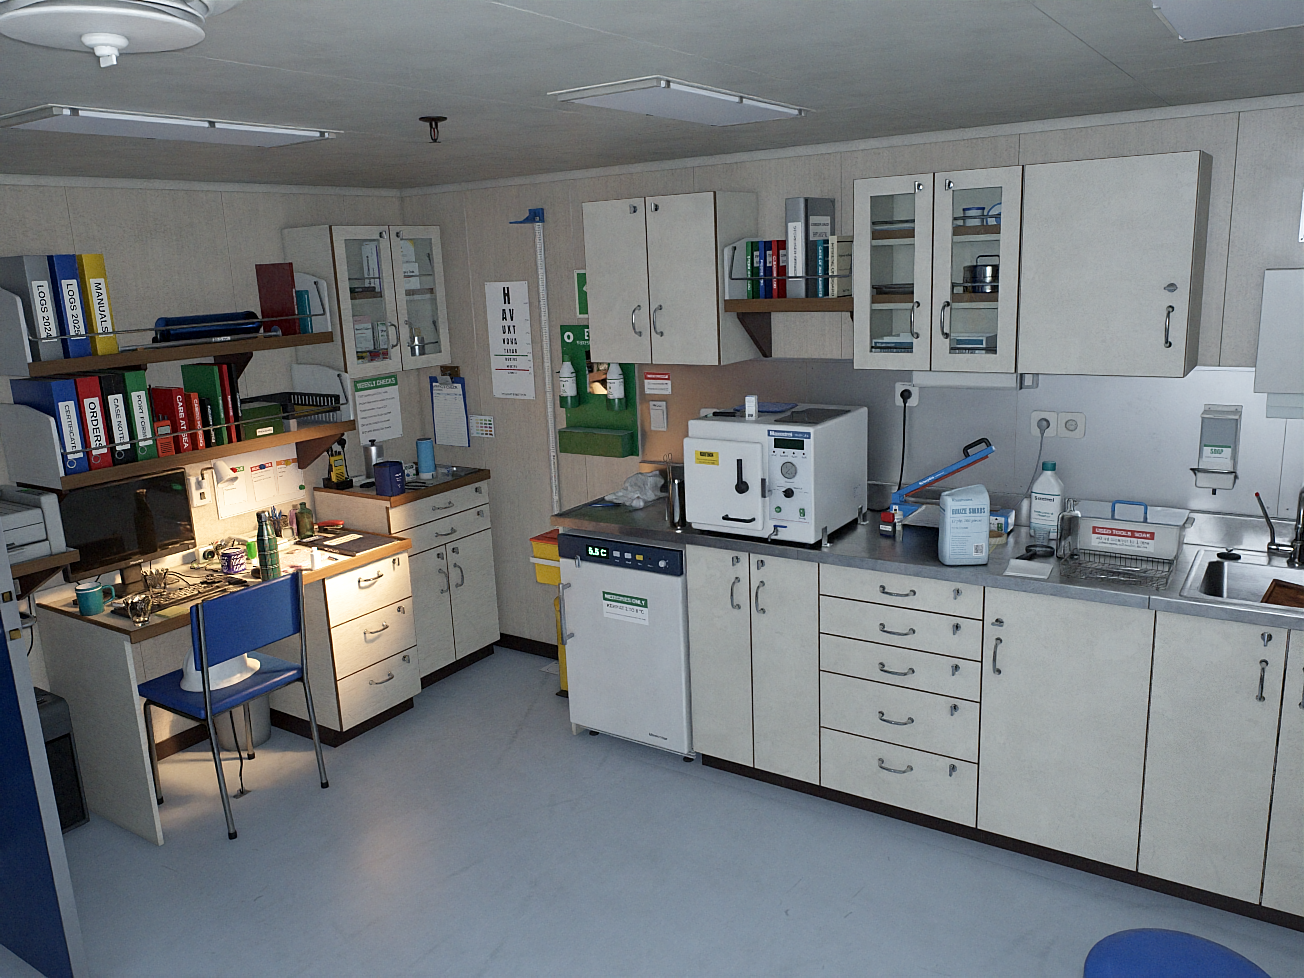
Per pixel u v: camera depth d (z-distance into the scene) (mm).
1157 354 2769
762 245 3456
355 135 2759
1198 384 3009
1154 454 3116
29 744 2455
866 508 3545
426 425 4908
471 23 1544
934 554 3105
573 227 4172
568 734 3986
